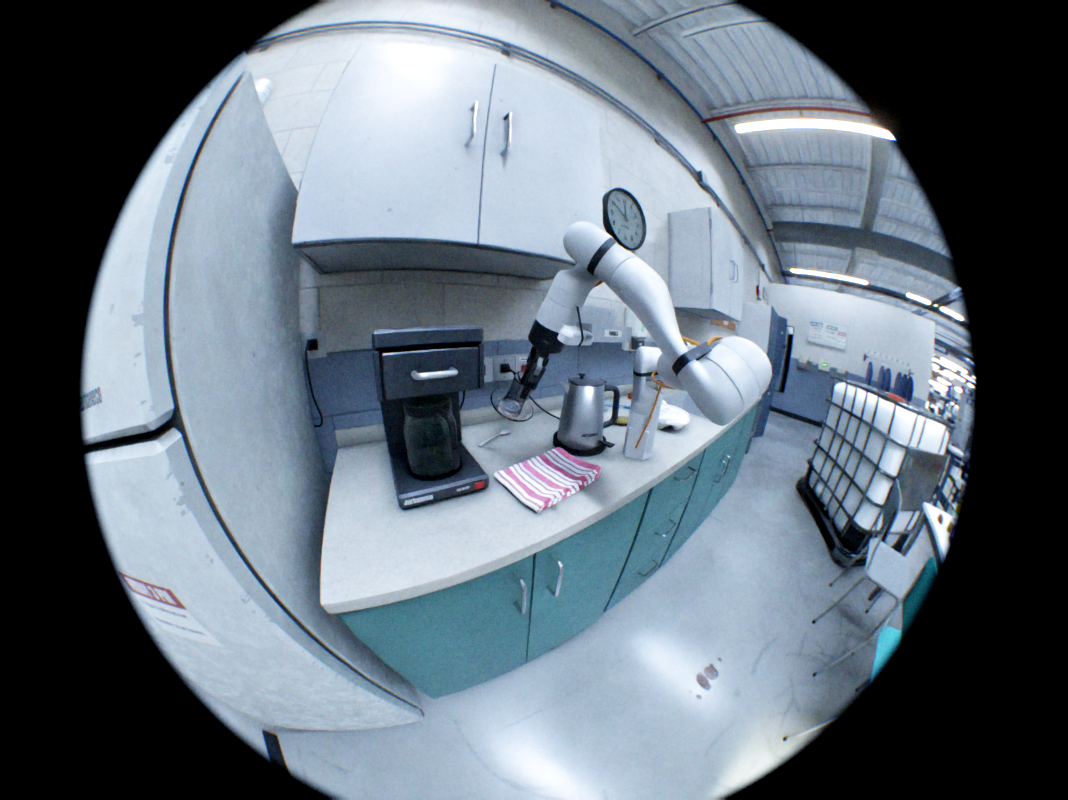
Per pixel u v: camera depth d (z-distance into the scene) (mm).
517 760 279
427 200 421
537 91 420
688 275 1307
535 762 271
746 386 239
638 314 343
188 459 106
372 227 384
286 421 422
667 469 665
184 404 110
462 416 925
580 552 559
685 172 1341
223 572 106
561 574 470
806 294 2949
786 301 3379
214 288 152
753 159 2002
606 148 940
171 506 68
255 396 290
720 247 1178
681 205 1376
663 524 864
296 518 361
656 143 1112
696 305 1309
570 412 752
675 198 1323
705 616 819
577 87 731
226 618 91
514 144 463
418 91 293
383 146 325
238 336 232
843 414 1089
